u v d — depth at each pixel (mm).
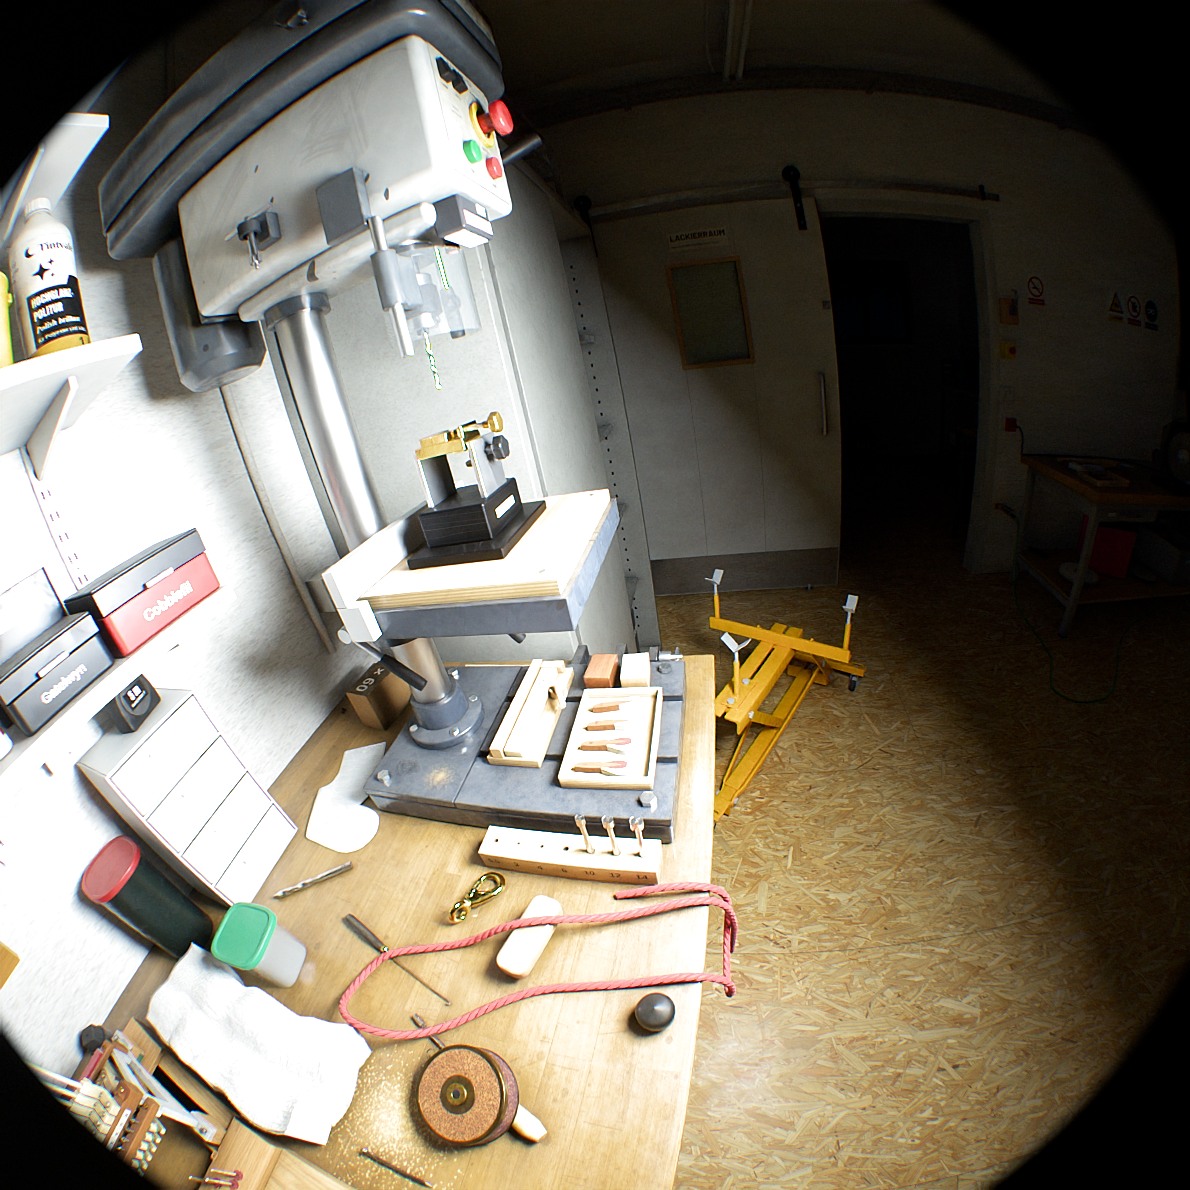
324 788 694
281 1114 230
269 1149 200
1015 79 735
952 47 736
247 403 705
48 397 262
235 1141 197
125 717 410
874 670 1894
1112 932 602
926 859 1104
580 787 555
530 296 819
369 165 265
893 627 2114
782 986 939
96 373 293
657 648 810
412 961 429
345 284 418
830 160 1440
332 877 543
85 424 413
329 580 419
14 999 186
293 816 653
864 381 4383
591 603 1114
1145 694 1158
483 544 468
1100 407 1549
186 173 253
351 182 265
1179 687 1070
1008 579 2182
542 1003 375
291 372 438
